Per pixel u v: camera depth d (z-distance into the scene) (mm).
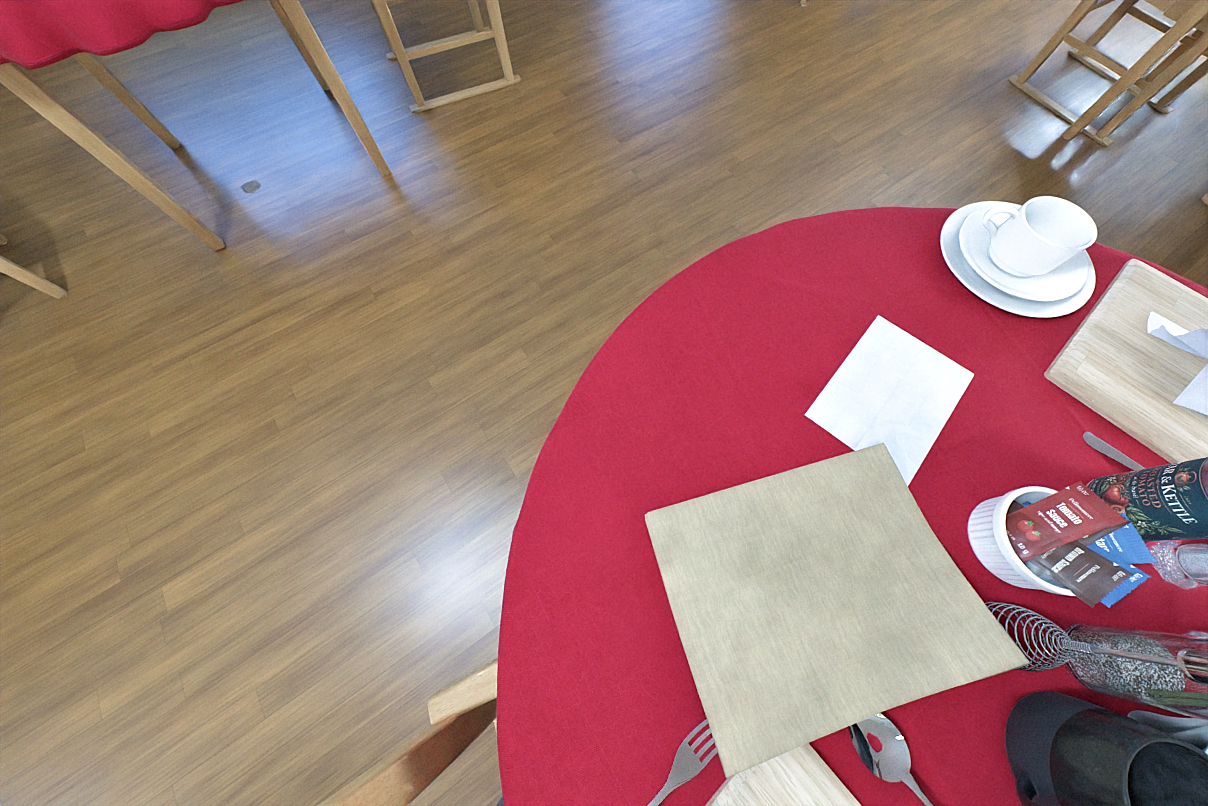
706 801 348
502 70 1928
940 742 363
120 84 1516
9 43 871
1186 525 367
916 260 563
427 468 1219
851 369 500
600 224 1574
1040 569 388
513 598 406
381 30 2047
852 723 354
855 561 415
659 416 477
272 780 946
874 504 436
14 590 1095
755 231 1562
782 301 538
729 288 545
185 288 1461
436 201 1618
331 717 991
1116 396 474
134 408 1290
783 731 350
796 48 1994
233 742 973
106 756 962
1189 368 488
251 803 931
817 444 465
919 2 2143
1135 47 1999
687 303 536
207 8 984
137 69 1929
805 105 1836
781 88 1880
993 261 543
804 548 420
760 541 421
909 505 436
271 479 1206
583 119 1799
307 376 1332
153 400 1300
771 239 576
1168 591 409
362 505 1179
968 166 1693
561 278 1479
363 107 1828
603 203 1615
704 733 364
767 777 344
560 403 1297
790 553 417
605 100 1847
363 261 1507
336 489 1196
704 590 404
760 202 1617
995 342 515
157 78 1904
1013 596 407
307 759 961
